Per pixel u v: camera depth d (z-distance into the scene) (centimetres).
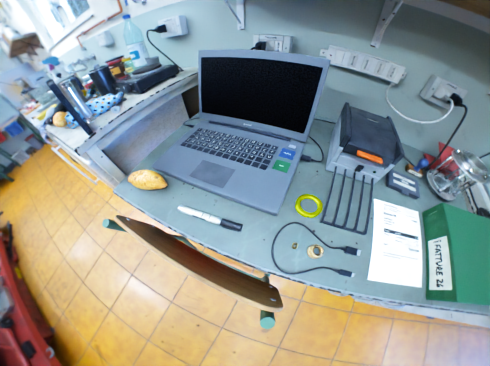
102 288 69.4
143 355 46.8
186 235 29.7
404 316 56.6
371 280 22.7
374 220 30.5
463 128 31.3
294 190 36.2
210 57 35.1
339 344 53.2
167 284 77.9
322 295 74.1
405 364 37.0
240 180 35.5
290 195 35.4
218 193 33.6
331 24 29.7
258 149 41.3
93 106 31.2
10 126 111.9
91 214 104.1
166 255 23.1
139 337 53.7
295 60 29.5
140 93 41.0
